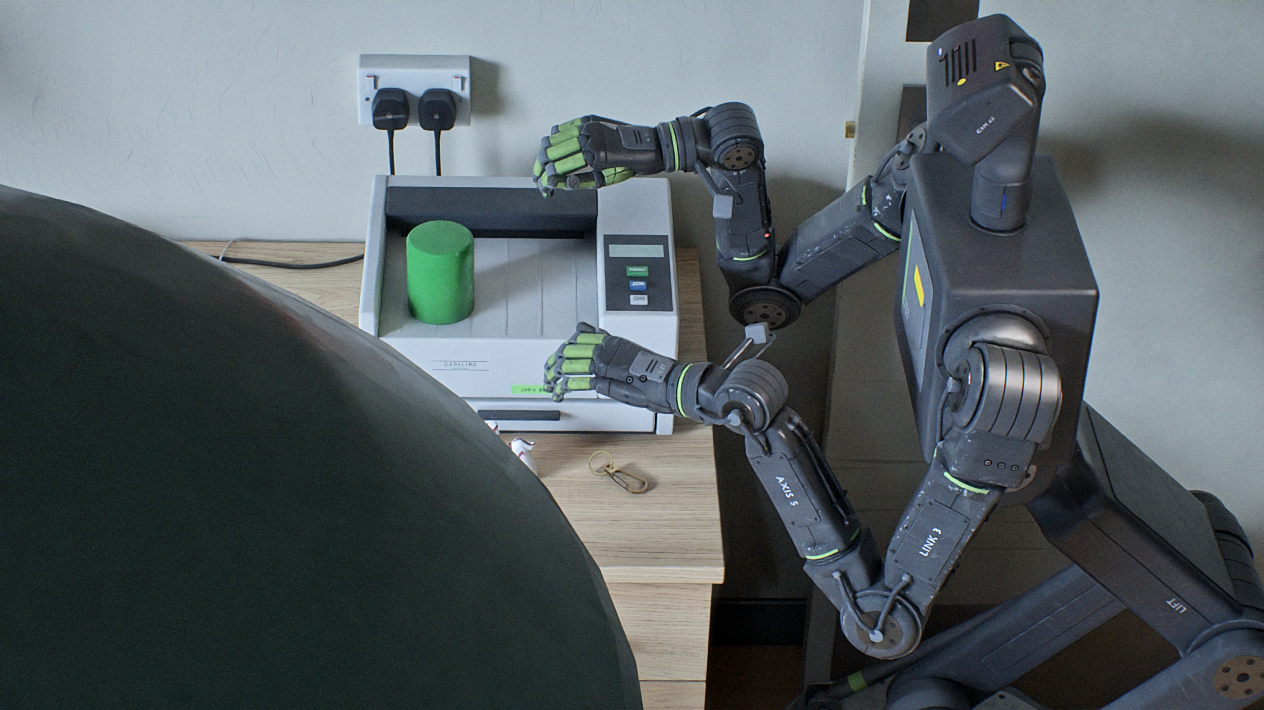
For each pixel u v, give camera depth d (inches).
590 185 116.77
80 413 19.73
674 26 131.31
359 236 138.39
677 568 117.02
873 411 137.97
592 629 22.48
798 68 132.87
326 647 19.54
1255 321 134.97
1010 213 109.63
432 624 20.56
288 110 133.78
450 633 20.67
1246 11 124.27
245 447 20.65
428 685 20.05
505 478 23.74
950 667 132.60
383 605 20.24
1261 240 132.01
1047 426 104.52
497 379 122.29
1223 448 139.87
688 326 132.20
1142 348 135.86
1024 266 108.28
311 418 21.62
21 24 130.57
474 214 127.04
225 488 20.09
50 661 18.13
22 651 18.06
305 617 19.62
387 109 130.56
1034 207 112.01
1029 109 104.54
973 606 146.12
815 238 123.96
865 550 111.36
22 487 18.85
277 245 137.25
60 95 133.01
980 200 109.81
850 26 131.50
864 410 137.92
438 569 21.15
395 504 21.33
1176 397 137.79
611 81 133.12
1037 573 144.84
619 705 21.93
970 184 113.39
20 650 18.06
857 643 112.35
